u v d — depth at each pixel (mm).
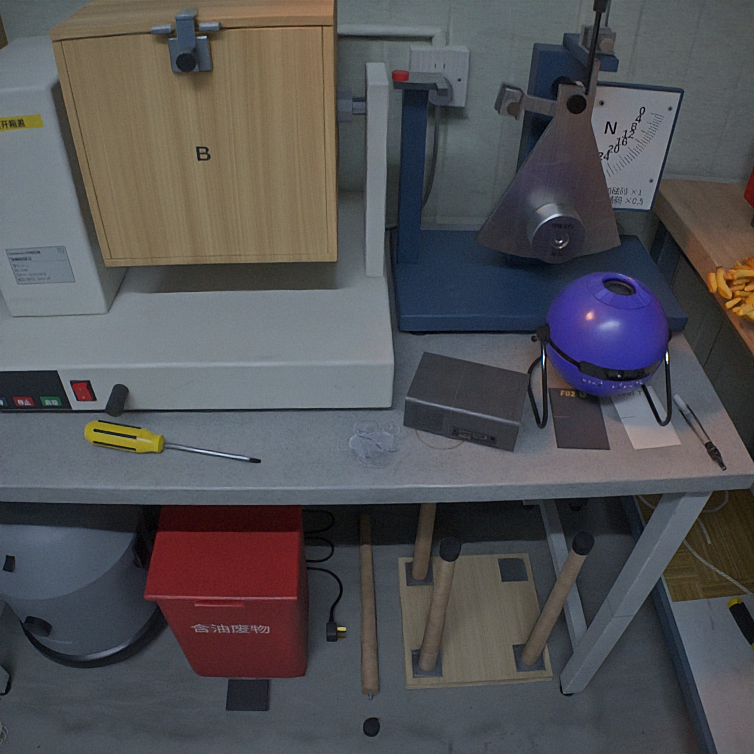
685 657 1121
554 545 1331
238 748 1158
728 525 1336
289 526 1094
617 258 953
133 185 629
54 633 1128
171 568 1028
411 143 804
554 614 1118
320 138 605
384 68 694
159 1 587
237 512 1113
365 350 718
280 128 597
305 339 730
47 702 1201
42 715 1180
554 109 729
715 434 746
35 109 584
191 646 1127
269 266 837
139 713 1198
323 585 1426
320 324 750
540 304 861
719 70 926
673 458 719
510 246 846
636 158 810
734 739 1003
